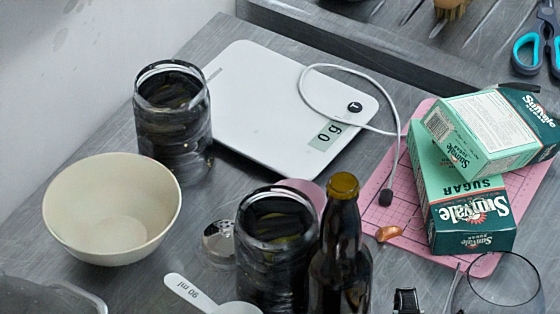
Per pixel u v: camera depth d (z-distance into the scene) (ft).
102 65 4.798
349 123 4.844
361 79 5.132
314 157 4.728
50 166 4.741
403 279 4.380
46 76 4.491
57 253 4.473
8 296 3.131
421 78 5.242
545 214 4.595
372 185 4.692
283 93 4.986
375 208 4.609
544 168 4.751
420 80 5.252
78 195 4.526
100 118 4.933
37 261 4.447
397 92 5.074
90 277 4.394
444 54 5.245
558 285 4.358
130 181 4.566
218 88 5.009
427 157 4.587
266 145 4.776
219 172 4.757
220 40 5.314
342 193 3.651
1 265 4.435
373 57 5.318
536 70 5.152
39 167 4.676
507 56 5.266
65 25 4.476
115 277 4.393
